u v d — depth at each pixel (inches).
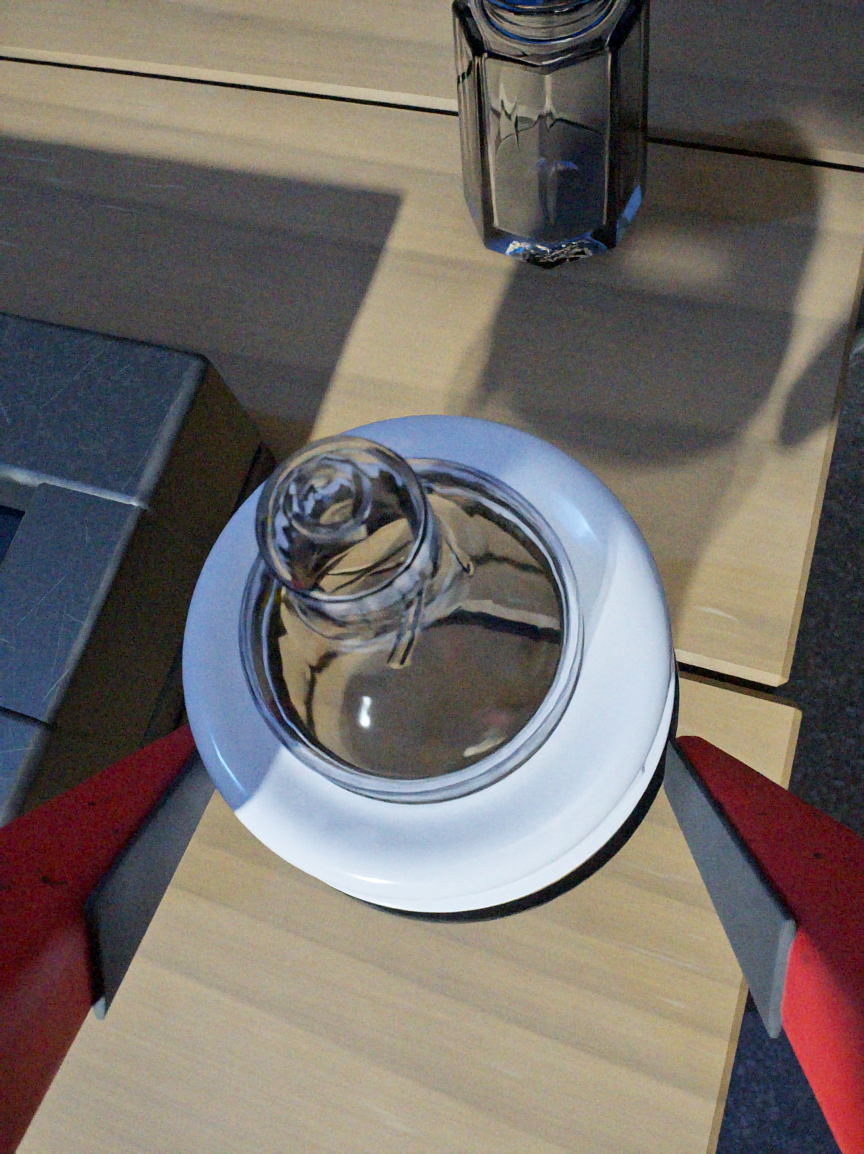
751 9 9.63
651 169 9.12
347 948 7.09
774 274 8.52
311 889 7.27
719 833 4.11
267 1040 6.95
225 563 4.67
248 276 9.39
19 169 10.38
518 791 4.15
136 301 9.49
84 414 6.70
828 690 35.07
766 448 7.96
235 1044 6.97
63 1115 6.97
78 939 3.28
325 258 9.32
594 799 4.04
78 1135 6.91
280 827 4.18
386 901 4.71
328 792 4.28
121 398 6.70
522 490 4.63
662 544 7.81
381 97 10.01
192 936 7.28
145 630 6.88
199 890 7.40
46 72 10.85
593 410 8.32
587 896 6.97
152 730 7.42
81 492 6.51
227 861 7.44
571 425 8.30
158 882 4.08
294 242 9.45
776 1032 3.43
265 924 7.23
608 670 4.26
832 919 3.28
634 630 4.26
